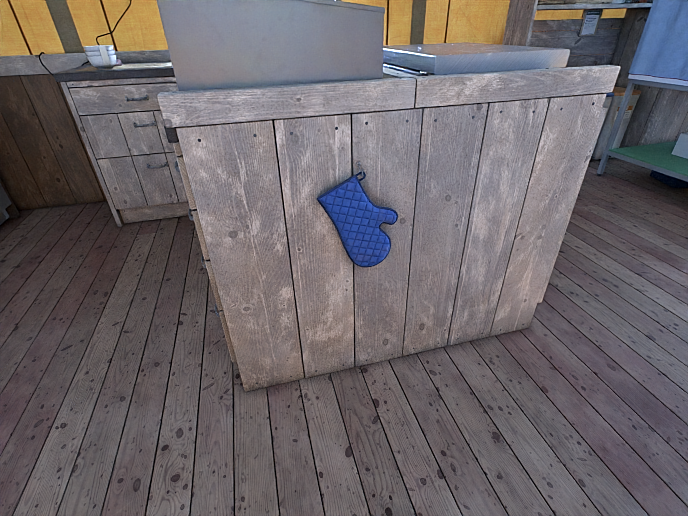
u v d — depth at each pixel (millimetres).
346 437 1181
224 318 1183
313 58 889
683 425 1189
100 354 1508
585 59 3301
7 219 2620
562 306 1691
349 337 1327
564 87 1032
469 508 1001
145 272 2007
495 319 1490
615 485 1042
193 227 2445
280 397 1314
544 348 1479
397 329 1370
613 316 1627
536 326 1586
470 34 3003
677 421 1201
